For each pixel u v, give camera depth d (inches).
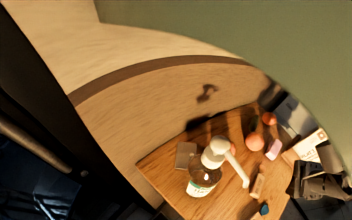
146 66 3.59
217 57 5.68
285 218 57.28
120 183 11.64
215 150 6.01
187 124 13.28
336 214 41.87
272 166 17.74
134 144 9.17
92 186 13.43
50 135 3.60
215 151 6.08
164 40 2.49
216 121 16.05
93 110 3.55
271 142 17.80
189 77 6.61
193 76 6.73
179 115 10.63
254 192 14.65
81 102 2.55
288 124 34.23
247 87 13.63
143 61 3.14
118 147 7.76
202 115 13.79
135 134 8.27
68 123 2.68
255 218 14.01
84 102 2.70
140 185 16.47
